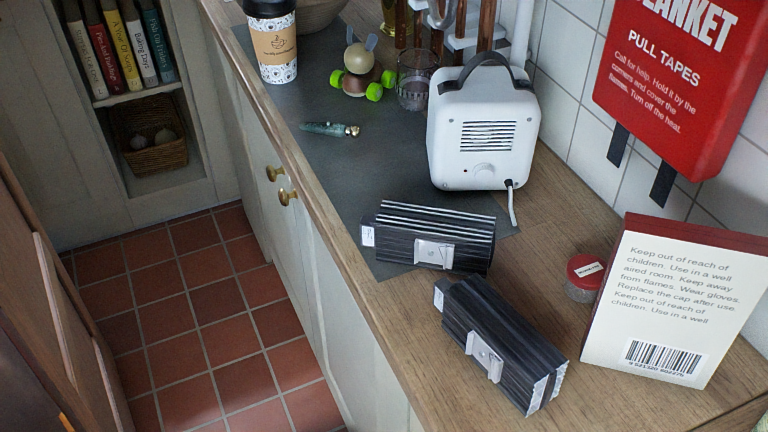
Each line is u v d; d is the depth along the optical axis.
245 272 2.035
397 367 0.741
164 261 2.075
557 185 0.940
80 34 1.680
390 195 0.930
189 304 1.950
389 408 0.995
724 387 0.704
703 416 0.680
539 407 0.686
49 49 1.630
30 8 1.552
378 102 1.094
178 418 1.686
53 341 1.109
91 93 1.834
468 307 0.704
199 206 2.228
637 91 0.726
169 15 1.719
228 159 2.071
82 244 2.127
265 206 1.659
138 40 1.750
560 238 0.865
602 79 0.775
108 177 1.934
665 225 0.586
